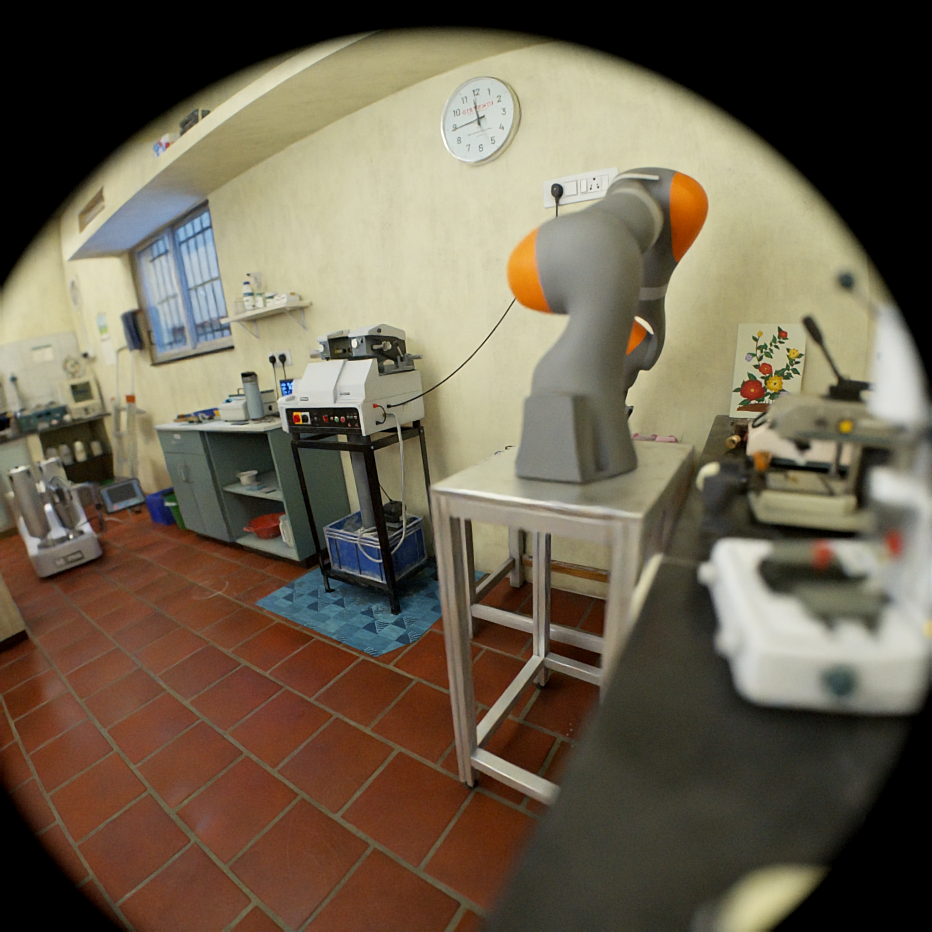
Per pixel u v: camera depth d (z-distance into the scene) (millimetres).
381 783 1182
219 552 2774
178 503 2955
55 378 4065
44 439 4093
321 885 931
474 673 1561
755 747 288
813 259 1087
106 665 1747
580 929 202
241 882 938
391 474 2348
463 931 825
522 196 1473
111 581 2512
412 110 1537
